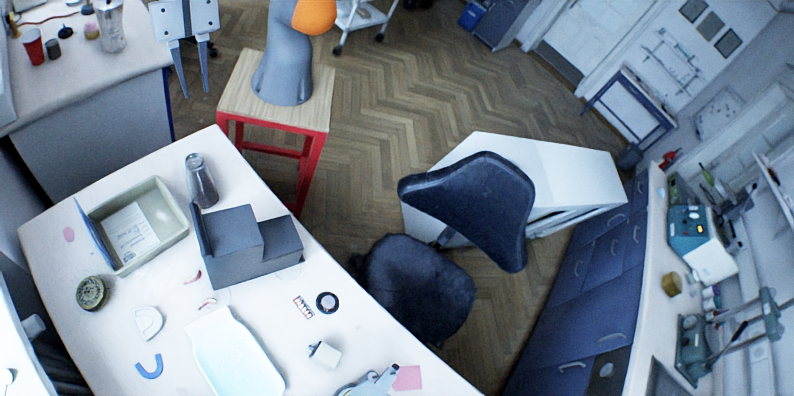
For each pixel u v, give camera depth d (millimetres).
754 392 759
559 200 1496
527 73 4277
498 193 1107
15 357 241
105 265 536
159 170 727
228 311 610
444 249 1986
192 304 597
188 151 799
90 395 523
